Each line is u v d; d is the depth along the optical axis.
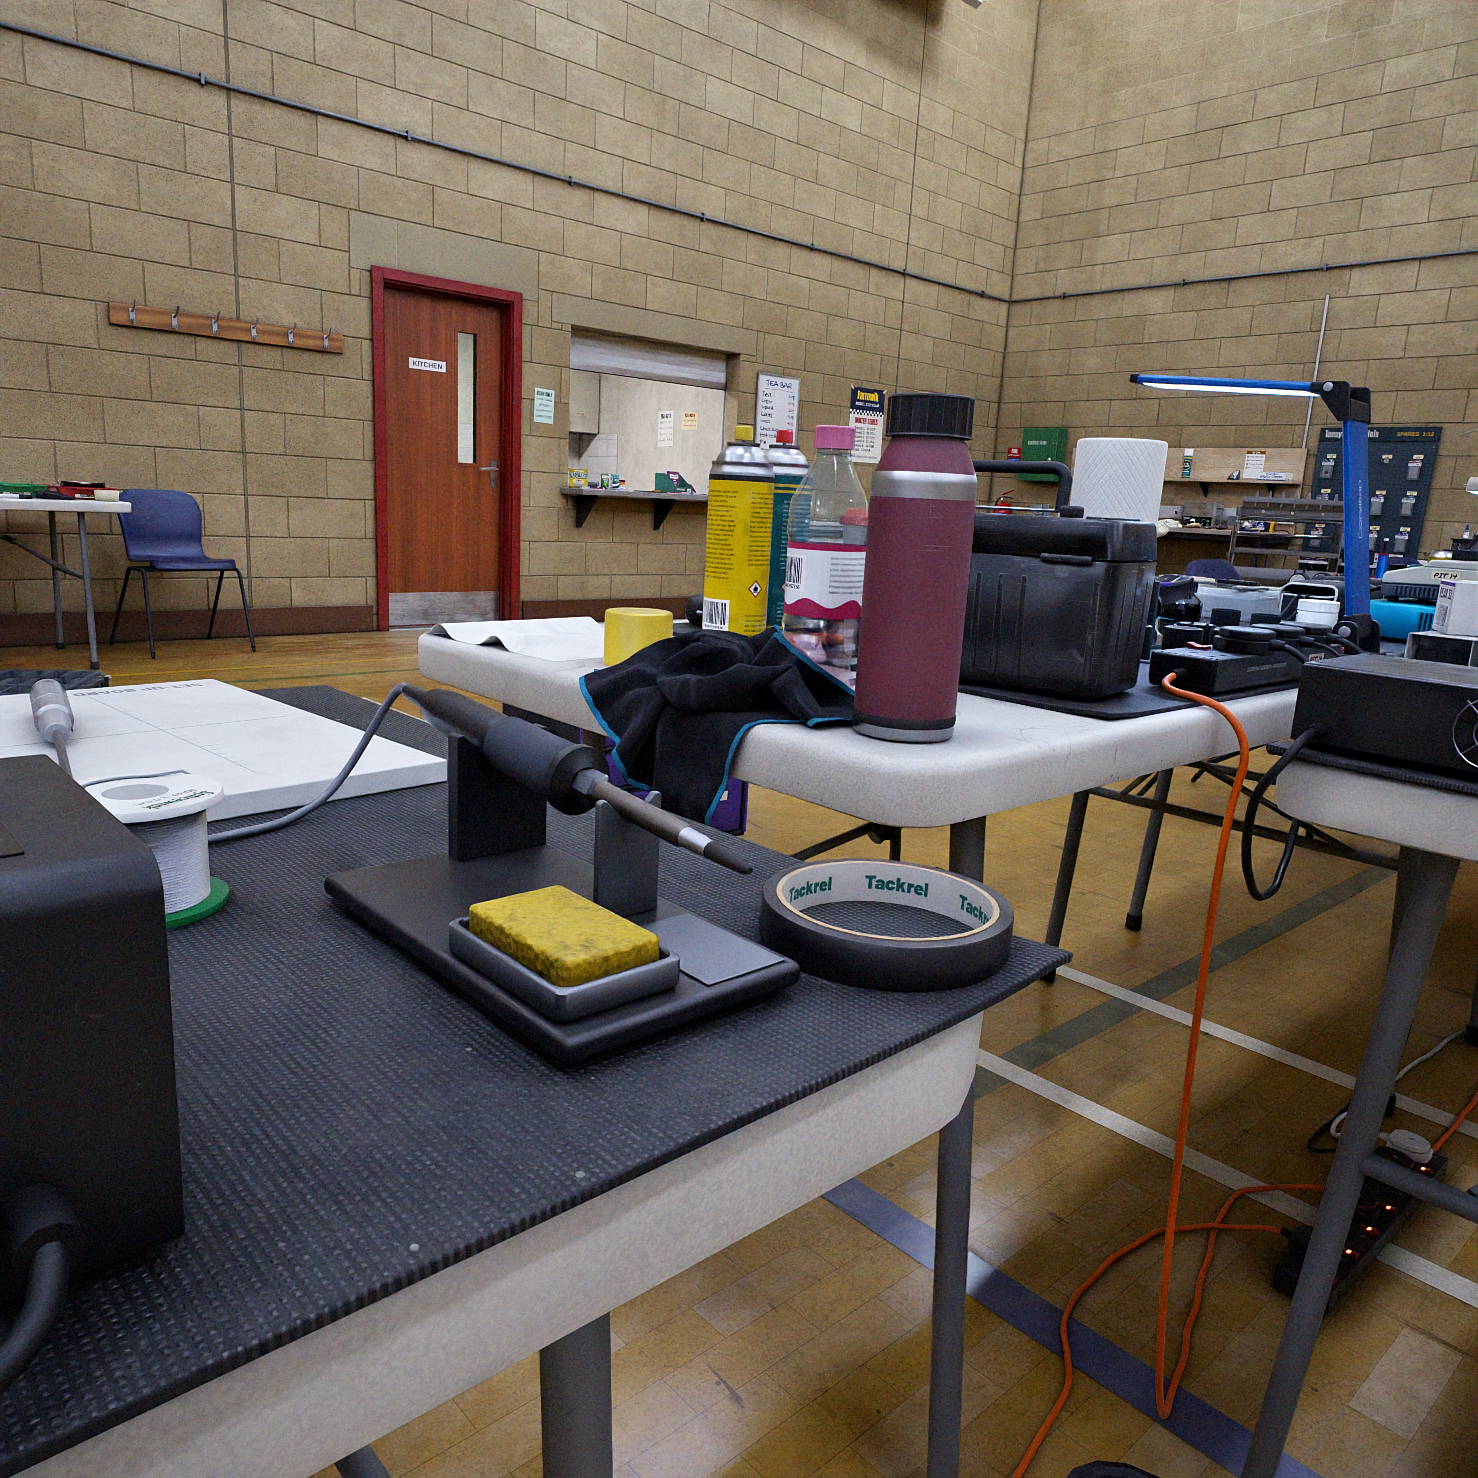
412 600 6.909
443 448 6.849
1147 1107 1.729
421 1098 0.280
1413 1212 1.485
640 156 7.271
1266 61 8.331
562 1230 0.255
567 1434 0.382
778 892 0.395
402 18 6.097
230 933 0.374
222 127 5.615
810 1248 1.360
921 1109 0.350
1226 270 8.711
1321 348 8.265
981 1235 1.402
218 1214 0.232
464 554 7.087
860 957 0.355
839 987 0.357
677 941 0.357
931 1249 1.369
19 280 5.177
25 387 5.275
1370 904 2.730
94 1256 0.206
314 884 0.423
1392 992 0.852
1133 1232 1.424
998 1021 1.994
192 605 5.967
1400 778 0.721
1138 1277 1.340
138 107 5.357
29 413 5.306
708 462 9.230
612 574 7.784
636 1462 1.047
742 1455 1.061
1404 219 7.779
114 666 5.049
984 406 10.226
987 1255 1.365
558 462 7.314
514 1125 0.270
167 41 5.384
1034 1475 1.056
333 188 6.030
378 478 6.494
